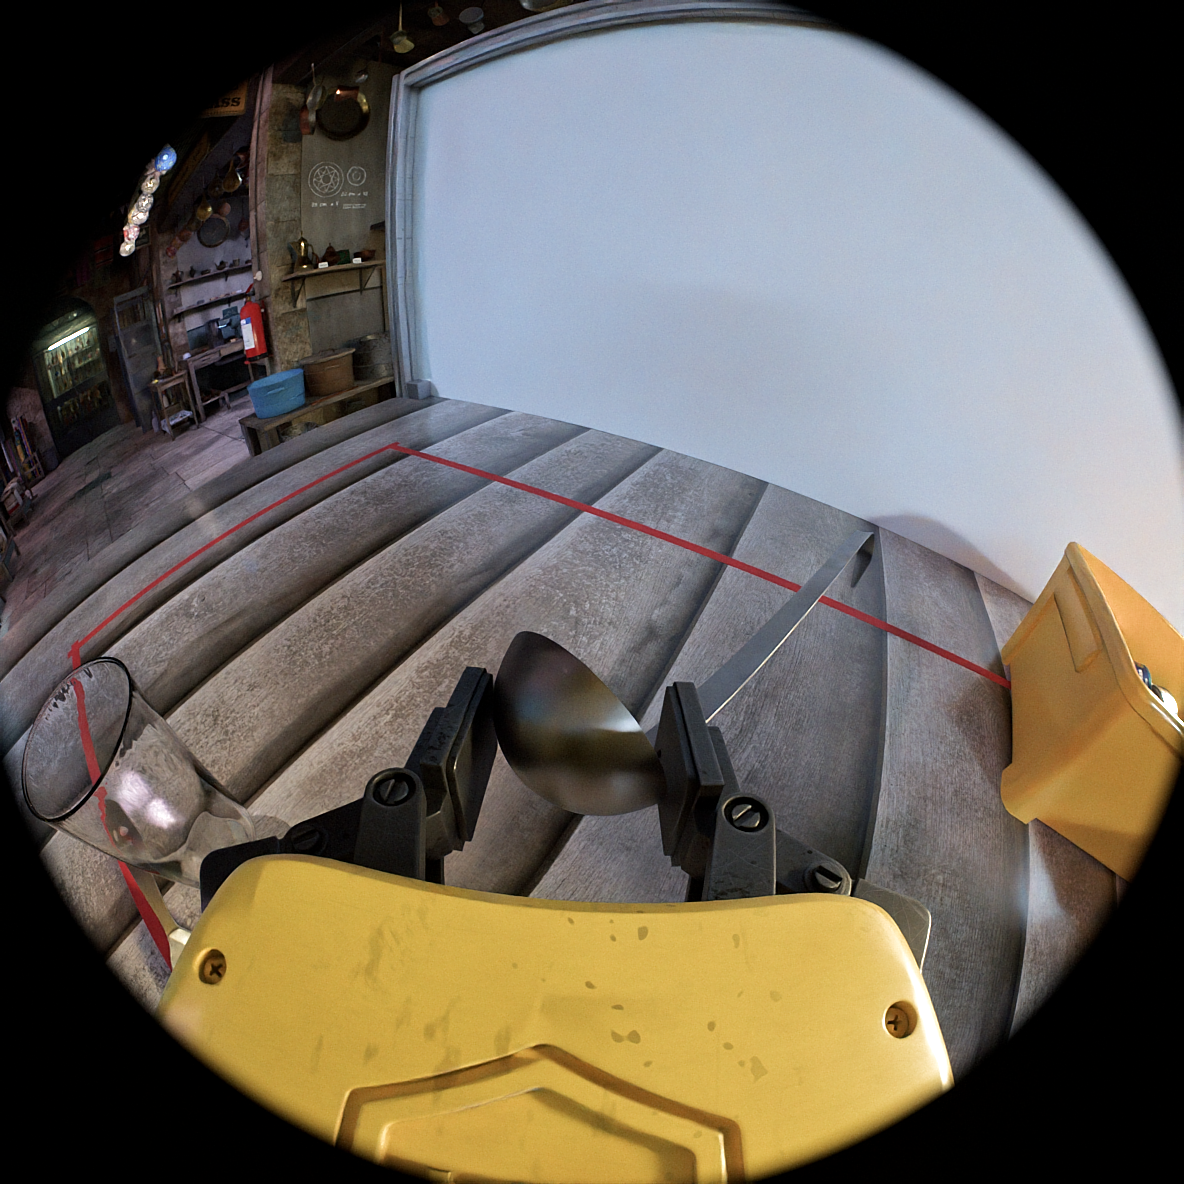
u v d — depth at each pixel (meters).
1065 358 0.241
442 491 0.490
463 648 0.310
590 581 0.379
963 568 0.460
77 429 3.536
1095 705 0.140
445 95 0.379
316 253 1.766
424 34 0.868
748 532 0.465
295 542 0.397
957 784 0.225
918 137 0.194
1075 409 0.262
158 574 0.337
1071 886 0.129
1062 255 0.171
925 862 0.184
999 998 0.091
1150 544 0.238
